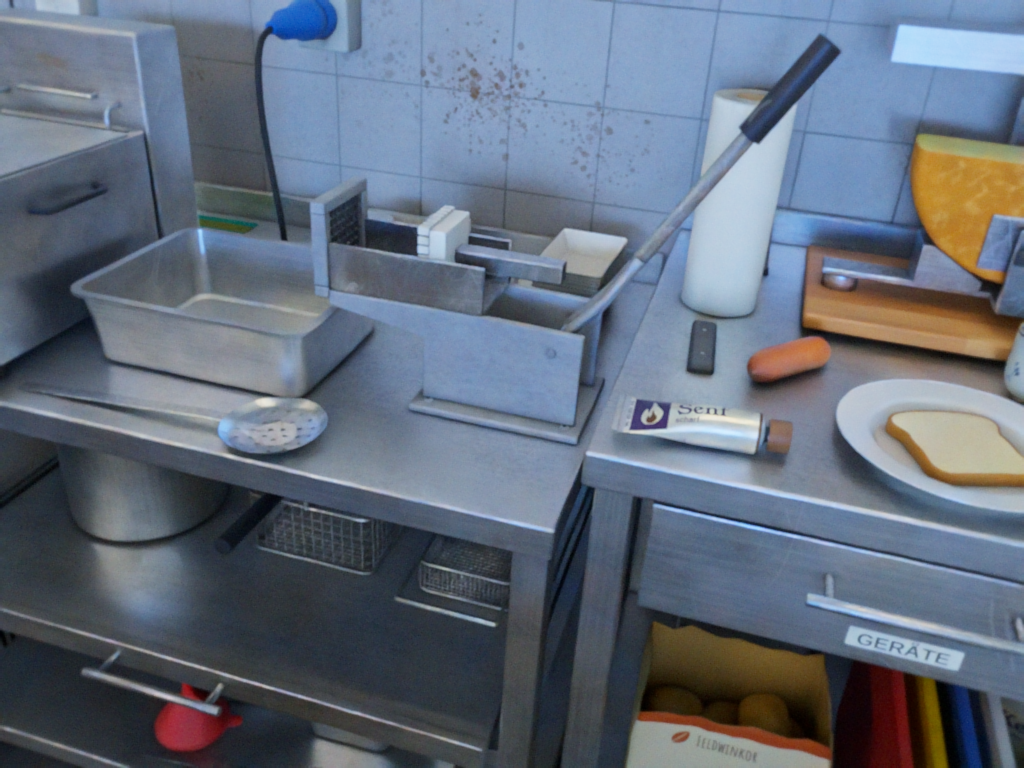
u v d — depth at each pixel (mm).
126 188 1210
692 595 886
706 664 1251
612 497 889
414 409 1073
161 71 1234
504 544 918
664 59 1337
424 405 1071
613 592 944
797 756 1076
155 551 1369
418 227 1003
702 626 1633
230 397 1081
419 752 1117
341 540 1410
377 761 1415
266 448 979
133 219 1235
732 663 1239
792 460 845
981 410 922
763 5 1267
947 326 1065
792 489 803
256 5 1483
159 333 1084
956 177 1023
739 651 1224
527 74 1405
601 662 995
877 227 1329
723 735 1091
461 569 1367
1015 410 918
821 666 1199
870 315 1081
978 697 1154
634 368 990
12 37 1227
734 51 1305
